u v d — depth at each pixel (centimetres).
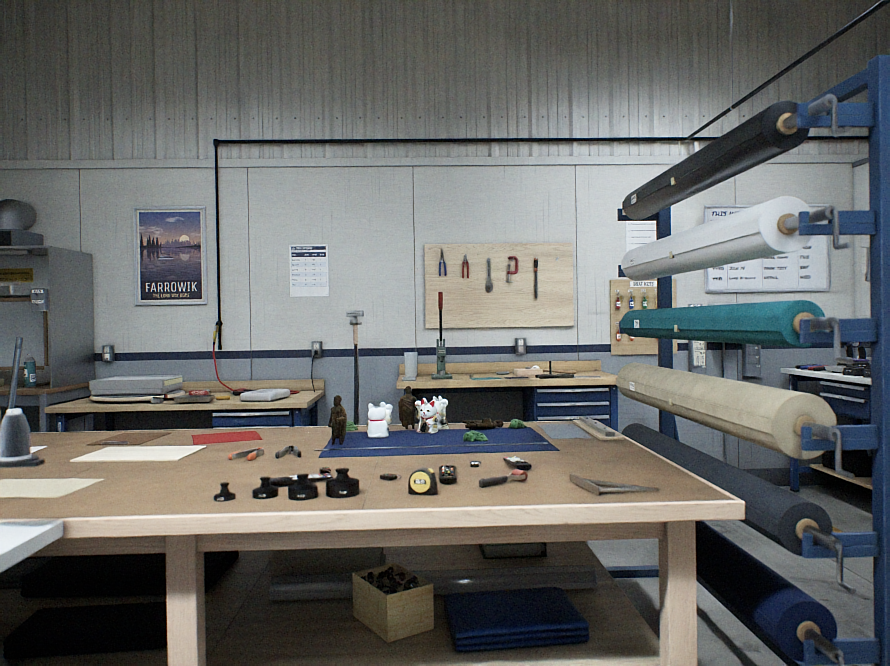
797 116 183.7
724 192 530.7
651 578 348.5
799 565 363.4
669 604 197.1
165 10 514.5
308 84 518.9
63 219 511.7
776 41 529.9
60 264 464.9
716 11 530.5
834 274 534.5
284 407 438.6
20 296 507.8
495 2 523.2
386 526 184.5
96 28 512.6
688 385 256.3
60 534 179.2
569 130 526.4
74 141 510.2
